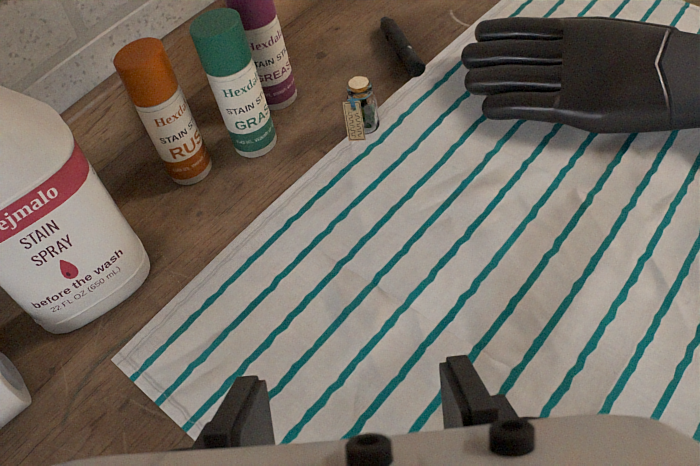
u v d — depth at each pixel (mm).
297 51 566
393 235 418
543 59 460
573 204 413
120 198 480
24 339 408
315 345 375
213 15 409
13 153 302
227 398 139
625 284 370
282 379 364
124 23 479
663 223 393
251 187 466
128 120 502
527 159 443
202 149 465
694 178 412
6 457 353
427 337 368
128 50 399
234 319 395
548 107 438
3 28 398
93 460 82
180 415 358
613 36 441
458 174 444
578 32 457
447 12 574
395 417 340
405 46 519
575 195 417
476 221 416
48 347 401
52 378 386
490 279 387
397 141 473
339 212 437
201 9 534
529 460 71
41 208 330
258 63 476
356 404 348
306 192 453
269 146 483
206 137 509
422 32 558
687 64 416
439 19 568
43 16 419
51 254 353
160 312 406
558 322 361
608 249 387
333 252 416
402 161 459
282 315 392
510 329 364
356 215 433
